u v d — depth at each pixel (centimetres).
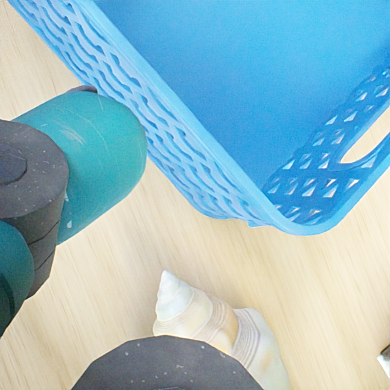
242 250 39.6
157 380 9.7
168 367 9.9
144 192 38.1
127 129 19.1
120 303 36.9
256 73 40.7
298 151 40.2
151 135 34.6
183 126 28.8
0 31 36.7
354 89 42.6
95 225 37.0
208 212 38.6
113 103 19.5
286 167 39.7
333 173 33.6
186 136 29.4
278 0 41.8
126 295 37.1
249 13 41.0
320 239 41.3
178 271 38.2
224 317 34.1
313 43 42.2
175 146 32.4
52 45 36.9
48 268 17.9
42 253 17.1
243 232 39.8
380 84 39.9
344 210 29.4
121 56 27.7
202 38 39.8
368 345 41.4
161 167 38.0
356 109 39.2
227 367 10.2
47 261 17.6
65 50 35.8
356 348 41.2
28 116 18.4
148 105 31.2
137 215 37.9
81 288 36.4
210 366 10.1
